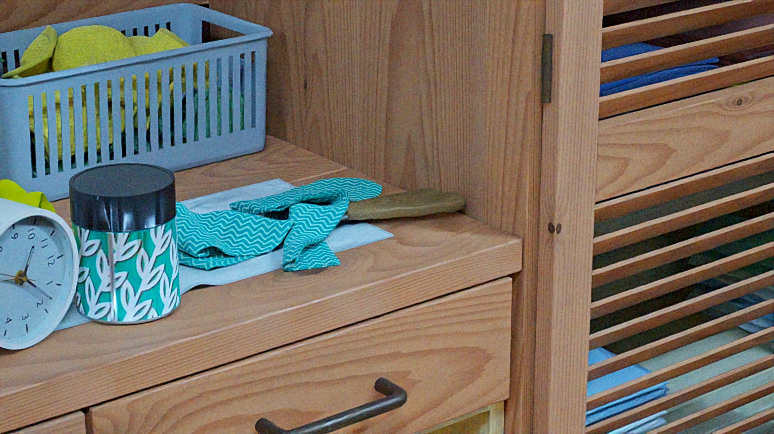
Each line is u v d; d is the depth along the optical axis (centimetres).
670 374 174.5
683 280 171.5
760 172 176.1
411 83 167.2
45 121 166.4
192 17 188.9
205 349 139.1
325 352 147.1
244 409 143.2
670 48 160.7
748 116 170.2
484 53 157.8
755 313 180.6
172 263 141.1
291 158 180.3
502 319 159.5
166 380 137.5
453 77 162.0
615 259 232.2
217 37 192.9
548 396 163.0
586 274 161.5
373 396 152.0
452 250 155.7
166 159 174.3
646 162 162.6
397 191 170.6
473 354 158.4
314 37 178.3
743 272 225.5
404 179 171.4
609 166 159.6
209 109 177.5
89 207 137.2
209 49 173.5
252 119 183.4
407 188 171.3
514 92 155.7
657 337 226.0
